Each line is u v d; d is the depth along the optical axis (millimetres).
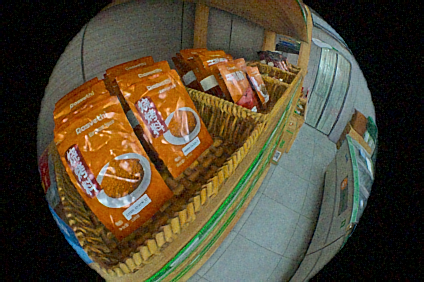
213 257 1098
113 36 284
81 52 223
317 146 2425
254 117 243
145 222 166
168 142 216
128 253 126
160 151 213
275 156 1957
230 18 641
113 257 109
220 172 152
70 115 123
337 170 1374
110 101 154
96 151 134
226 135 299
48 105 185
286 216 1418
